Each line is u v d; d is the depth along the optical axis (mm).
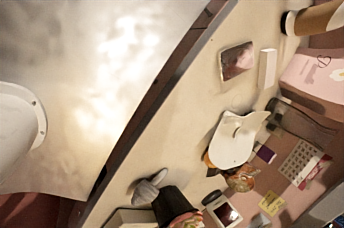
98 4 163
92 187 305
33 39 143
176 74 249
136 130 268
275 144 498
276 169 458
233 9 216
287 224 349
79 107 221
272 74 317
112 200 296
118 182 278
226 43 244
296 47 364
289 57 364
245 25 243
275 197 414
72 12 152
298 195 363
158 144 279
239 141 360
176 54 330
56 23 148
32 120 163
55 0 137
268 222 388
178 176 358
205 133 327
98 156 277
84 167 273
